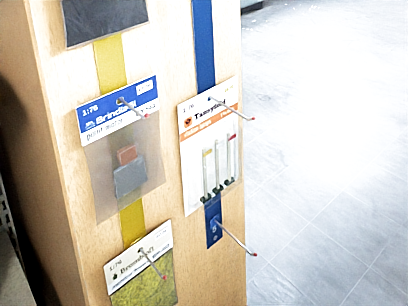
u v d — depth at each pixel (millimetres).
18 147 637
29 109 485
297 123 1943
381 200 1466
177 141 521
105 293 493
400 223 1367
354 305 1119
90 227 456
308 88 2250
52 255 629
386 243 1298
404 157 1675
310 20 3271
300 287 1176
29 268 997
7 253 746
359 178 1576
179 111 502
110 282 478
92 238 462
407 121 1909
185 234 572
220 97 550
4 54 530
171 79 492
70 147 417
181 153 523
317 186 1548
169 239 533
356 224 1373
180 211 554
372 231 1343
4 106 650
